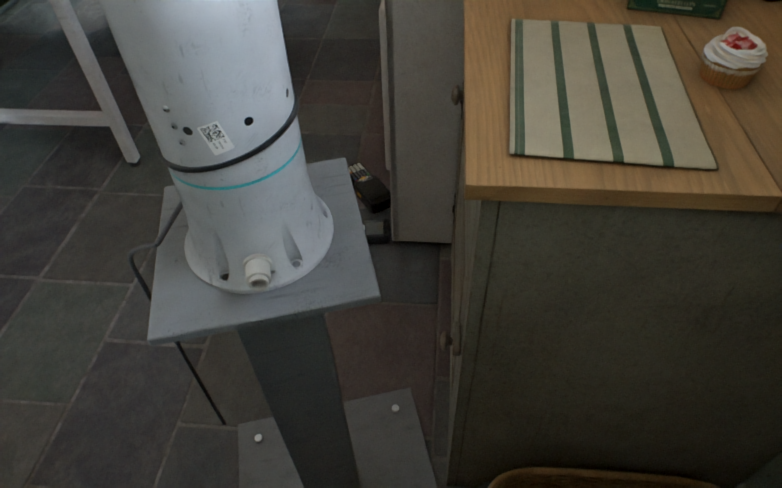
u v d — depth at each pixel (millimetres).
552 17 787
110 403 1352
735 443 936
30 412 1339
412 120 1354
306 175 521
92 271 1660
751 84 651
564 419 922
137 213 1838
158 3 339
